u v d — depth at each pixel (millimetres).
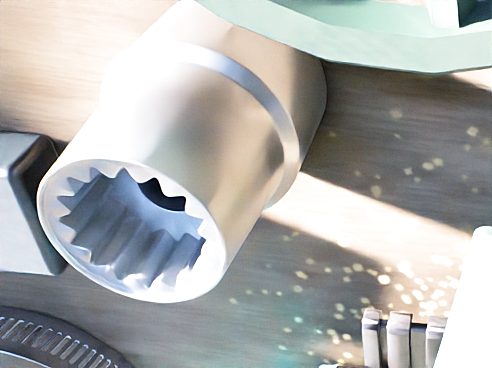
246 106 102
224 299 165
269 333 171
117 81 105
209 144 94
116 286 101
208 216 91
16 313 173
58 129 140
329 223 147
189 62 102
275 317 167
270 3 80
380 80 125
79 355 185
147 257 103
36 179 136
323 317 165
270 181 106
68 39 127
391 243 148
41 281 168
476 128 129
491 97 124
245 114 101
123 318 173
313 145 135
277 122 107
